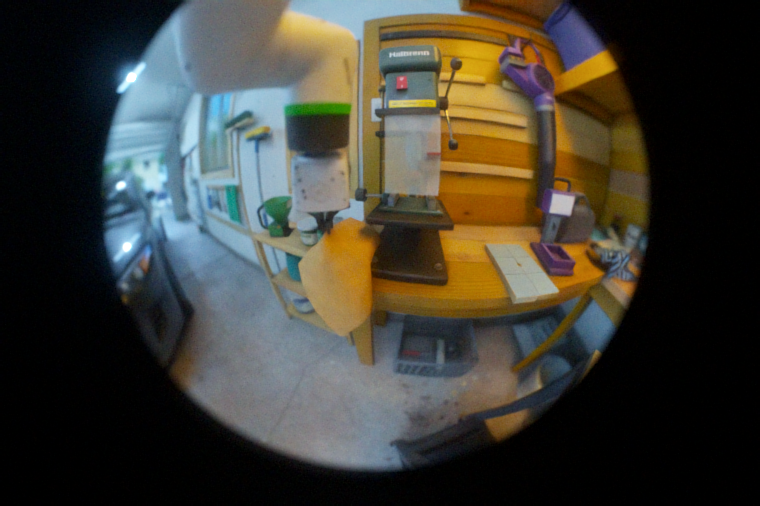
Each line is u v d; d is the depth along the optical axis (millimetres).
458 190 643
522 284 236
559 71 286
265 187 1005
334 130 187
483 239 509
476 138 567
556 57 259
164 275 314
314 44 108
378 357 680
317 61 126
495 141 542
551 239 319
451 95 550
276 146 890
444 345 709
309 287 289
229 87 88
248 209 1152
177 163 2106
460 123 572
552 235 316
